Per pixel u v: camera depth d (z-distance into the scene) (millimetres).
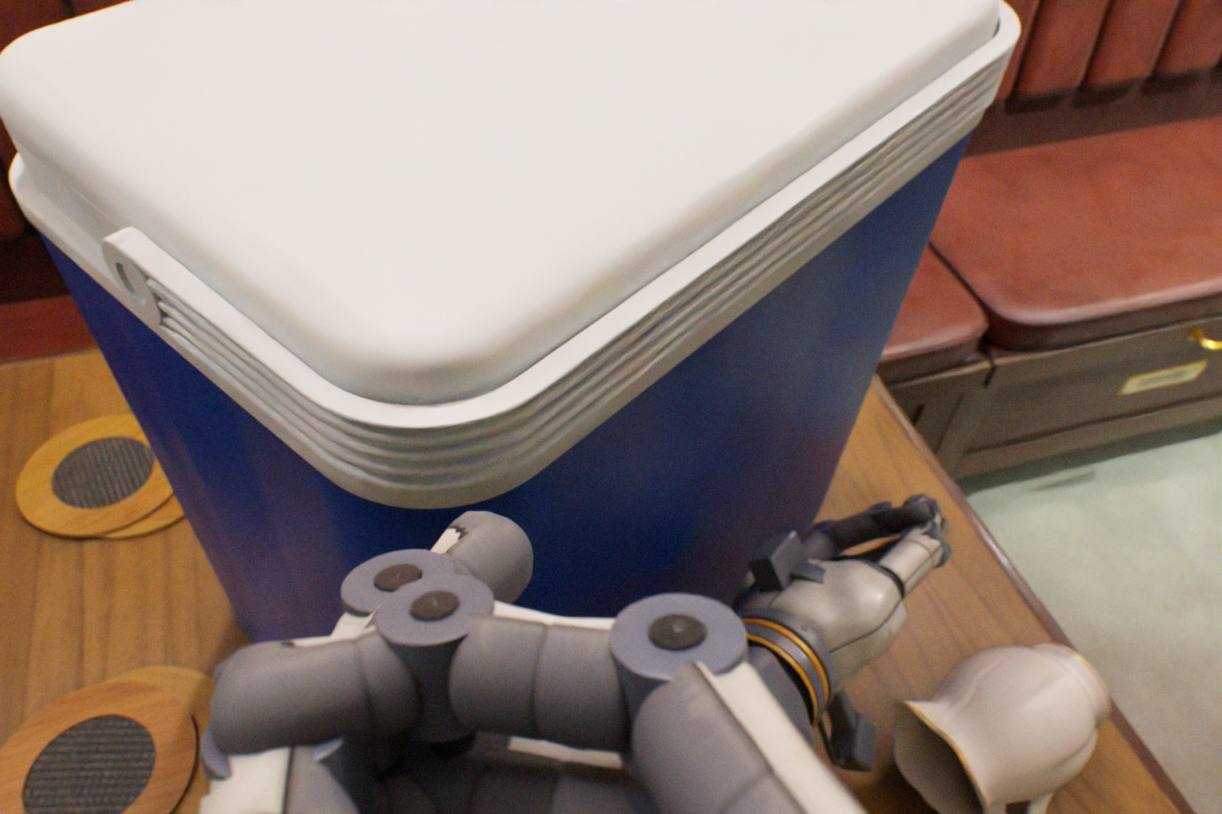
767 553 479
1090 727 533
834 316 458
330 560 359
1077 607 1542
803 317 424
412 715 127
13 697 584
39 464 695
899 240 472
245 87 348
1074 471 1735
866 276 462
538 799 131
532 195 313
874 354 560
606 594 425
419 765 136
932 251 1415
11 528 665
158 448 467
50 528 659
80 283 384
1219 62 1692
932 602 658
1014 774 520
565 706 119
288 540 387
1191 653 1497
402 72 362
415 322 269
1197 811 1333
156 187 308
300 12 388
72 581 639
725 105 357
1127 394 1589
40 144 338
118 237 308
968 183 1522
